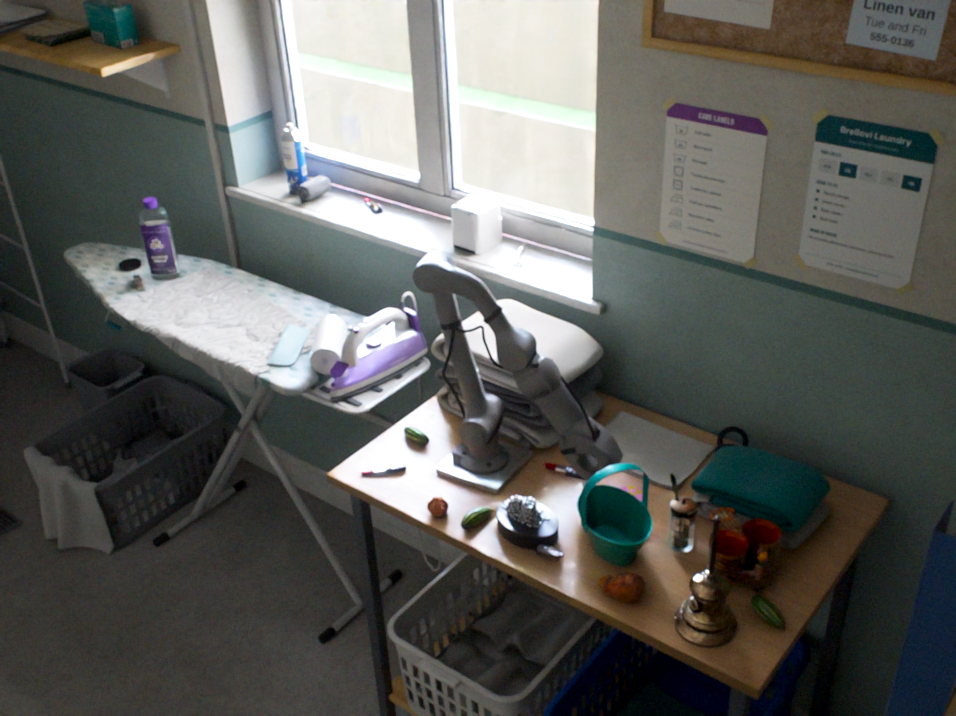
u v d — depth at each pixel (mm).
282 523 3448
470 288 2024
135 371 3748
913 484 2103
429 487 2224
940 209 1818
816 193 1945
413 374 2554
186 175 3192
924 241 1862
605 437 2131
